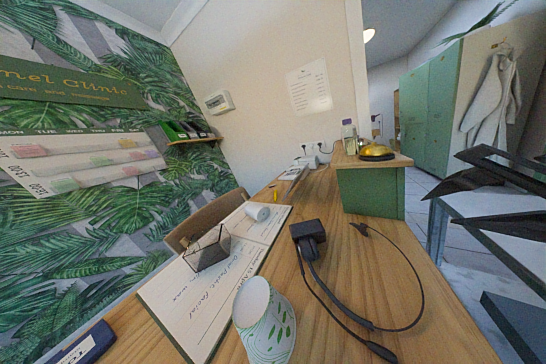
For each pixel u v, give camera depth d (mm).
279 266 270
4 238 528
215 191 1384
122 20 920
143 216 885
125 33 937
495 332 381
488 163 126
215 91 1183
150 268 879
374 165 296
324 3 649
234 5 821
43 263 586
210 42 998
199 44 1045
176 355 174
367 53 2017
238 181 1651
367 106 746
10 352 510
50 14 689
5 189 542
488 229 138
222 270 275
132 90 917
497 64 857
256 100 1045
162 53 1129
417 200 1166
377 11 1268
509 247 258
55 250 613
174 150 1103
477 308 431
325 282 227
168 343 187
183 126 1163
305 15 699
